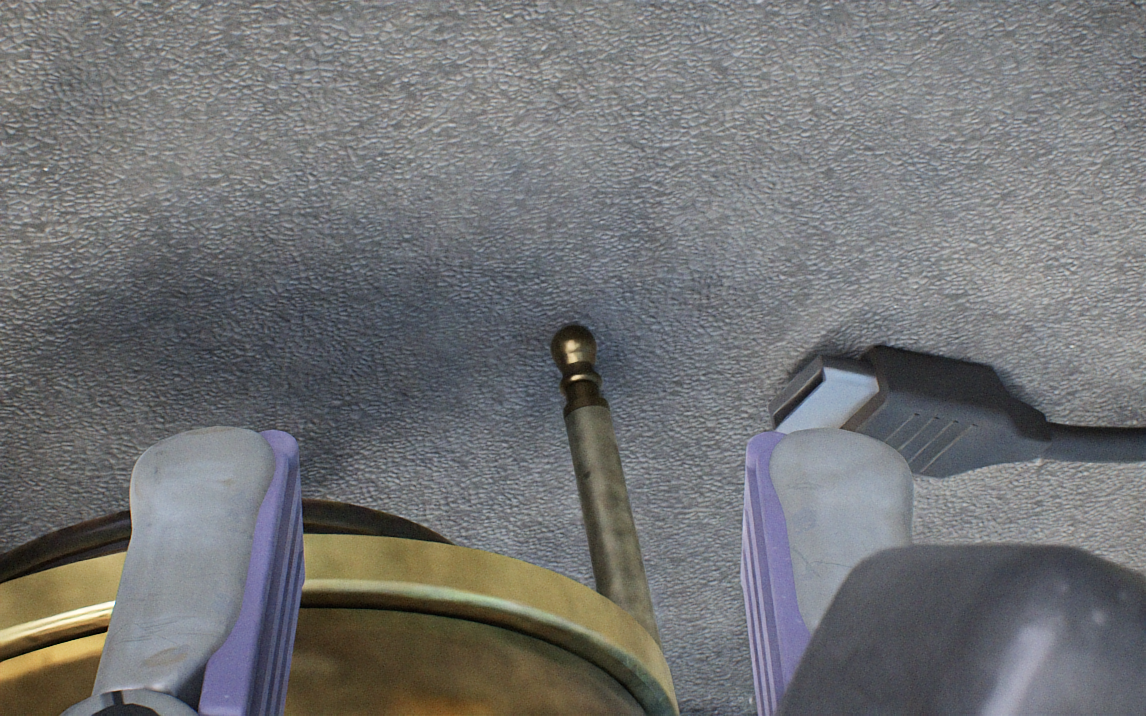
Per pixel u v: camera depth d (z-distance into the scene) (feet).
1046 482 1.776
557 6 1.354
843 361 1.610
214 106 1.372
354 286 1.503
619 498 1.504
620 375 1.608
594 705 1.355
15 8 1.297
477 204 1.465
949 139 1.484
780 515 0.829
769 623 0.801
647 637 1.431
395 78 1.377
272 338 1.528
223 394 1.562
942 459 1.662
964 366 1.644
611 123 1.430
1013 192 1.530
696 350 1.601
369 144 1.413
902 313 1.604
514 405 1.615
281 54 1.350
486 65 1.380
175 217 1.434
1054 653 0.332
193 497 0.829
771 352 1.614
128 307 1.487
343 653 1.290
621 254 1.518
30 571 1.403
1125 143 1.511
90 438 1.575
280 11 1.327
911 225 1.539
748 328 1.592
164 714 0.758
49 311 1.479
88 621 1.289
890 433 1.630
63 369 1.521
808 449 0.845
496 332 1.557
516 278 1.520
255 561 0.812
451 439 1.633
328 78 1.369
